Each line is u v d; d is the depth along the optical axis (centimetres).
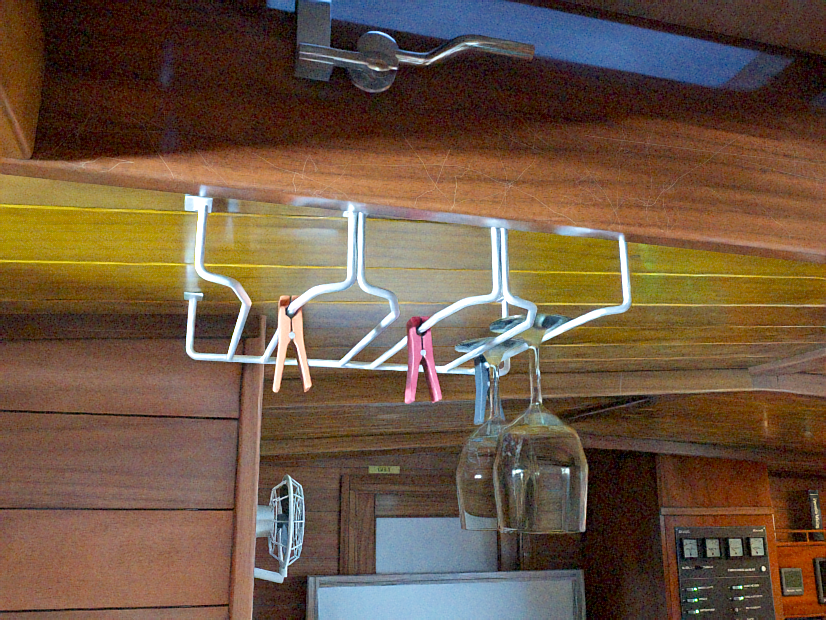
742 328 105.2
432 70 47.8
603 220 48.7
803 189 54.3
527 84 49.6
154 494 72.3
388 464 319.0
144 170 41.0
